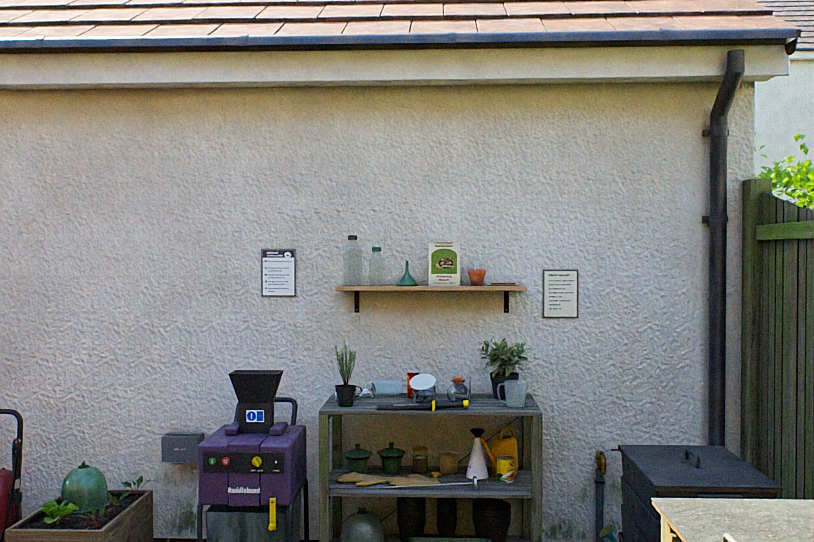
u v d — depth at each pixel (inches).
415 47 138.09
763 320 139.26
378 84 145.22
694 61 136.36
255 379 133.37
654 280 145.30
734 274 144.64
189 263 148.99
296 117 147.44
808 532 61.52
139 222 149.22
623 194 145.16
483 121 145.95
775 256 134.23
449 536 141.40
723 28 134.96
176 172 148.68
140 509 141.80
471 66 138.04
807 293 122.54
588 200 145.47
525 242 146.16
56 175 149.69
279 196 147.94
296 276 148.17
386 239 147.26
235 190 148.28
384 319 147.64
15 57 141.52
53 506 132.09
